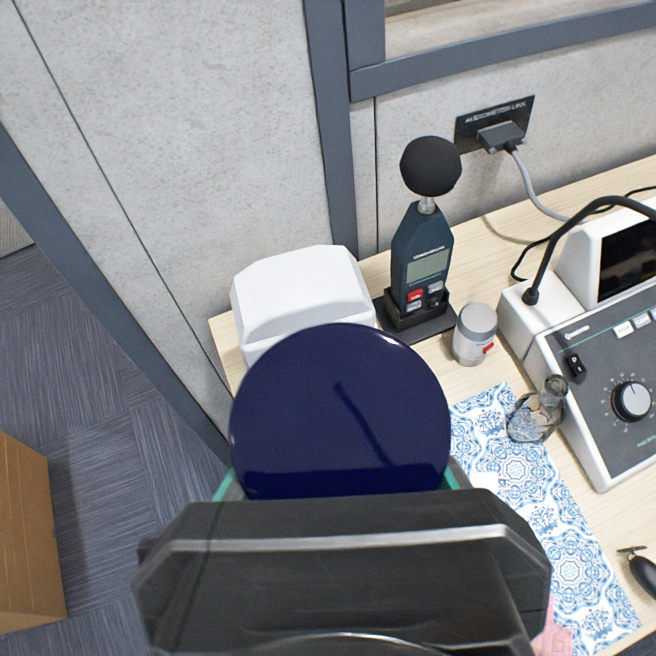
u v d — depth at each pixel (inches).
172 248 25.98
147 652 47.52
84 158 19.93
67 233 22.34
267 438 8.08
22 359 64.77
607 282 24.53
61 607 48.91
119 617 49.29
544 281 26.54
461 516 5.76
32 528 49.47
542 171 32.33
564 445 25.48
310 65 20.57
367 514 5.97
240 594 4.85
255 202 25.69
